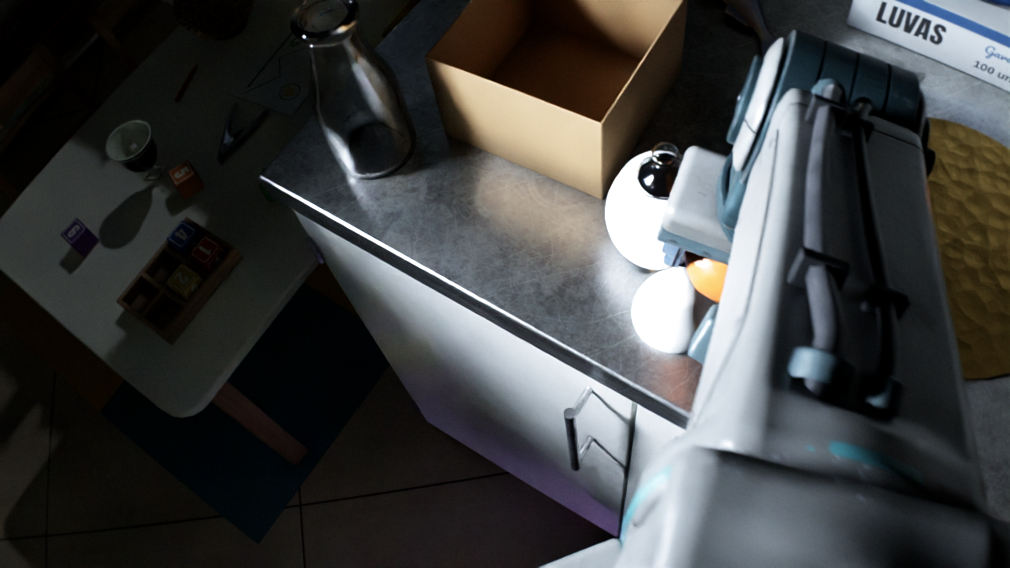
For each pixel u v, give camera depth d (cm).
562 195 73.3
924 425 15.0
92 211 128.4
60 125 207.9
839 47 31.4
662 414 66.1
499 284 69.9
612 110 63.6
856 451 13.6
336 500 154.2
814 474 12.9
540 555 145.8
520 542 147.2
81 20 217.0
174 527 154.0
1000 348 61.8
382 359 166.0
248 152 130.1
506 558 146.1
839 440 13.8
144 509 156.2
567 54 80.7
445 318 83.5
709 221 43.4
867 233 19.9
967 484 13.8
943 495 13.3
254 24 144.2
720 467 13.1
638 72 65.5
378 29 139.8
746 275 21.0
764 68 31.8
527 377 83.9
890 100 29.8
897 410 15.0
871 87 30.0
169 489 157.7
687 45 80.1
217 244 116.9
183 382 112.4
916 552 11.9
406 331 98.5
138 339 116.3
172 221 125.4
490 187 74.4
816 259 17.5
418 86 80.9
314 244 89.1
